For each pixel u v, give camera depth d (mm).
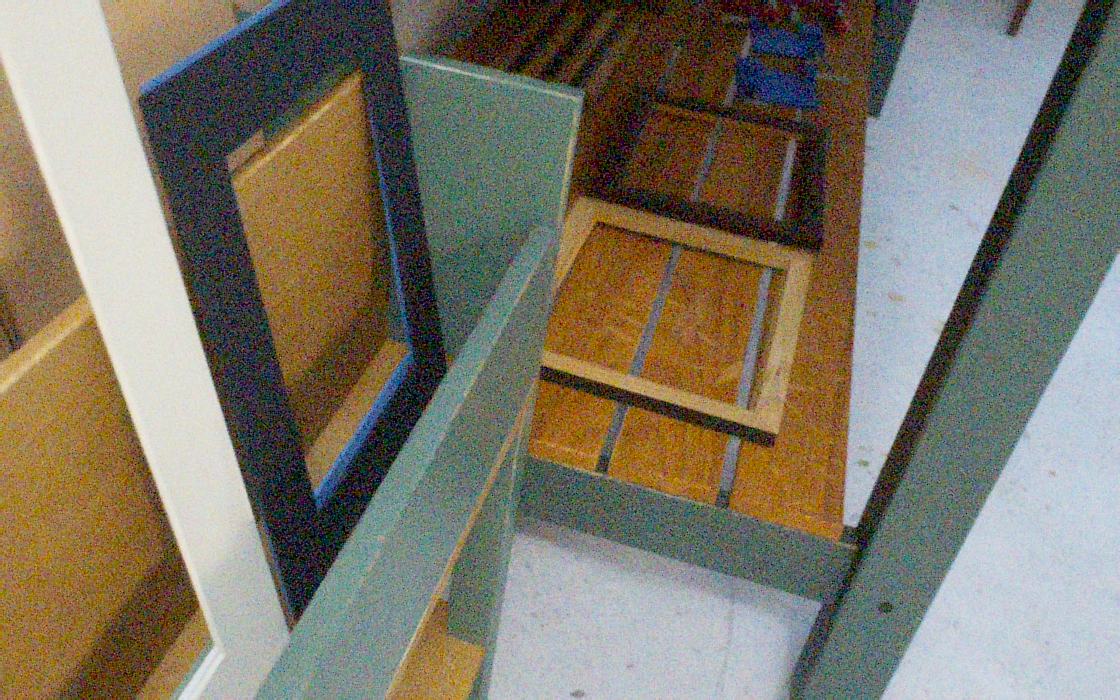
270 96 496
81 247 380
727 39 1881
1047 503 1377
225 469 485
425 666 901
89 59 375
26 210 495
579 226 1244
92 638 467
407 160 656
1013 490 1389
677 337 1122
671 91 1658
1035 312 739
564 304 1145
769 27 1943
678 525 973
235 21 647
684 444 984
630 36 1775
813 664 1001
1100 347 1699
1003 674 1142
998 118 2440
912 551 888
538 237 679
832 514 933
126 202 401
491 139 672
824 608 1022
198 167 446
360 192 649
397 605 517
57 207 369
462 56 1668
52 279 515
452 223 715
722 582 1198
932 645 1163
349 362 714
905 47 2760
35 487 394
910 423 863
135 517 477
